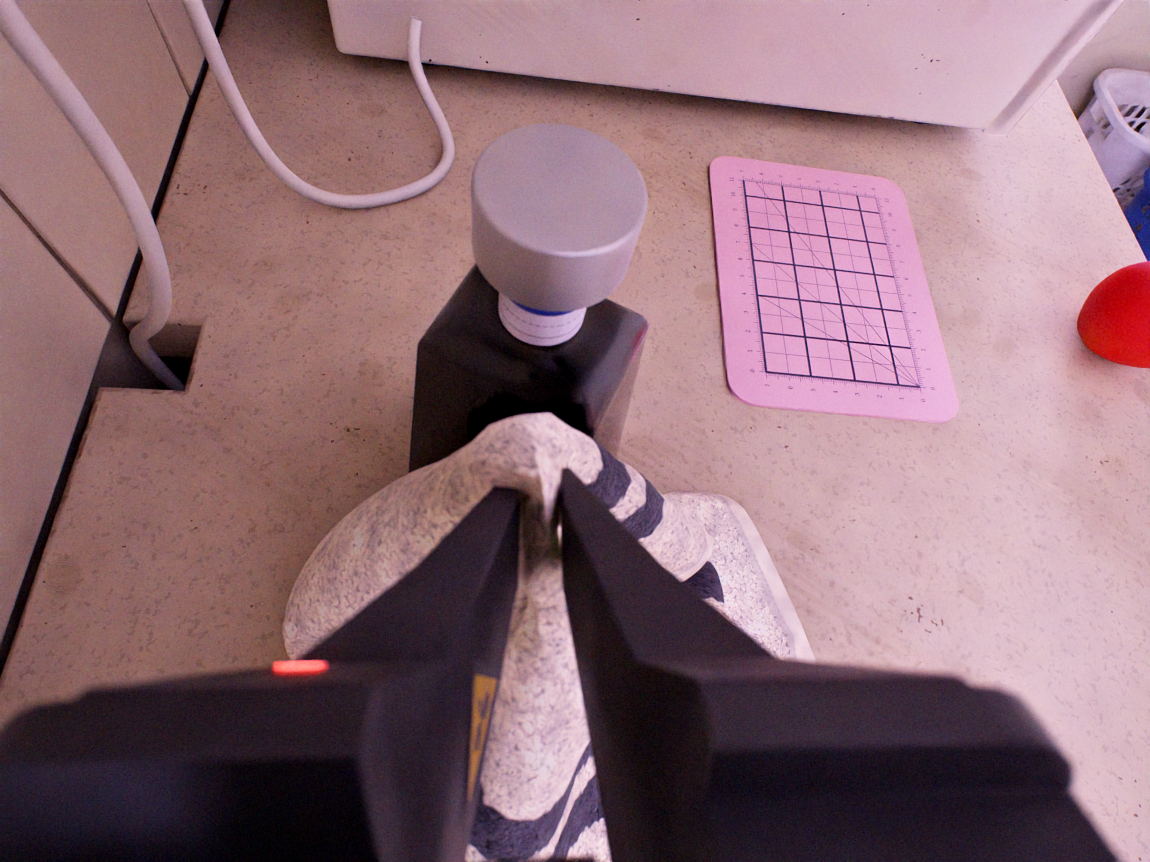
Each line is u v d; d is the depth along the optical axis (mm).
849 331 370
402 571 155
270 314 324
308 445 298
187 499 280
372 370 319
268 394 306
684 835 55
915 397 356
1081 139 486
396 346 327
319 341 322
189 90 374
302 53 407
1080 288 416
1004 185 449
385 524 160
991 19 374
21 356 249
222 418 298
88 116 189
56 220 265
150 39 329
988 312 395
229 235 341
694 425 332
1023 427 362
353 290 337
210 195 350
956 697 51
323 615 185
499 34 377
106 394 295
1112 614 320
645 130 421
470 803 89
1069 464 355
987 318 393
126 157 313
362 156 377
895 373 362
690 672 56
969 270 409
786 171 420
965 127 443
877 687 51
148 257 229
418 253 353
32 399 256
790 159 429
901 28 378
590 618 94
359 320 330
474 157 390
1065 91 1827
